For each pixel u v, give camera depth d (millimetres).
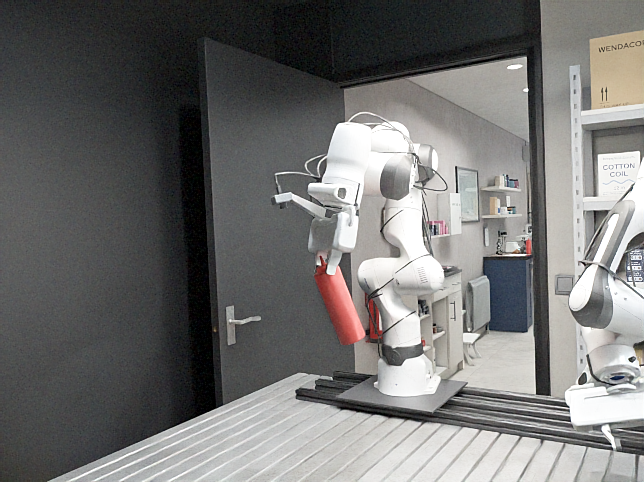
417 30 2691
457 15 2587
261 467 1231
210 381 2616
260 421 1523
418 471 1192
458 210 5486
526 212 8988
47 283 1923
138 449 1360
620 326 1062
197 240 2557
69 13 2008
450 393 1578
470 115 6350
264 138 2371
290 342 2508
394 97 4507
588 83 2304
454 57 2572
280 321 2449
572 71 1934
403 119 4661
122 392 2186
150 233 2320
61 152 1976
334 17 2919
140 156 2280
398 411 1518
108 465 1272
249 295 2277
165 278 2387
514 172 8272
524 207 8858
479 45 2508
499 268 6591
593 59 1961
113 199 2164
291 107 2537
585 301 1058
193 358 2523
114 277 2163
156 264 2345
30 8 1881
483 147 6806
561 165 2377
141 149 2285
